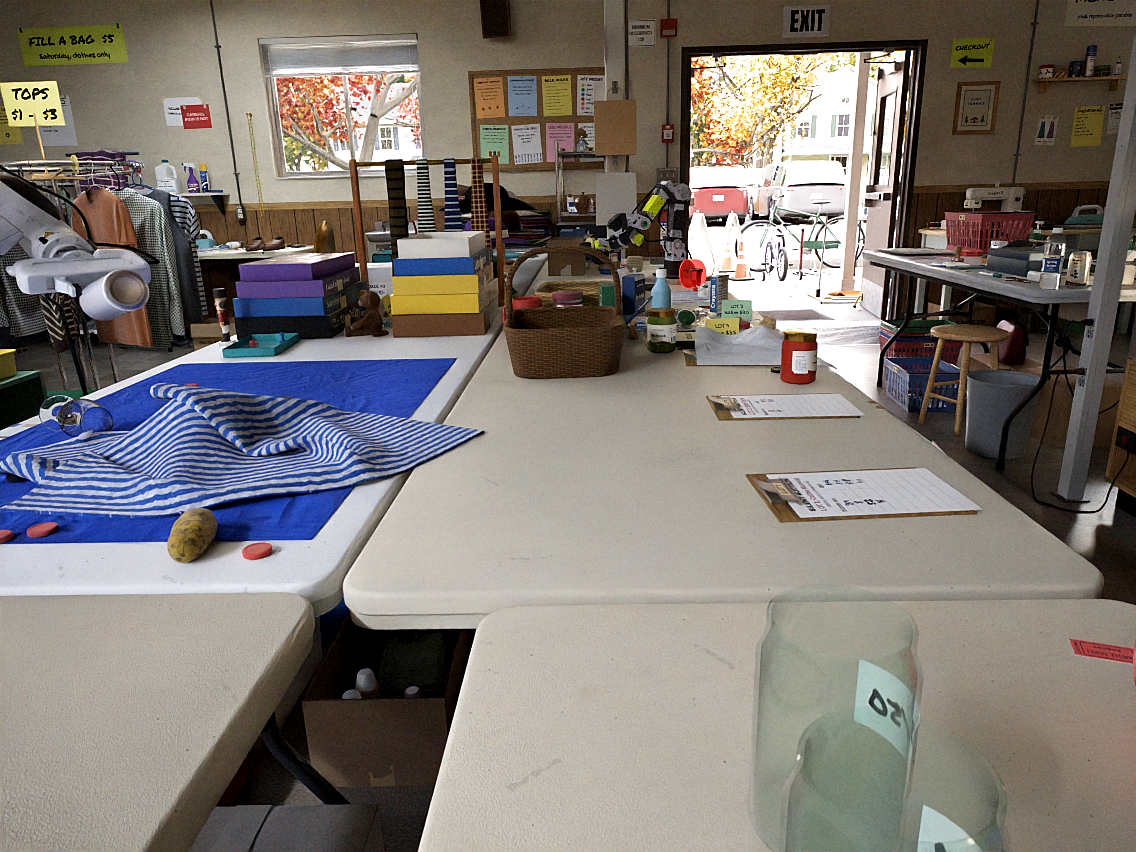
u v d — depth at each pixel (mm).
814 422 1250
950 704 569
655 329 1784
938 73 5695
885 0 5562
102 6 5683
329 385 1572
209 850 975
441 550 836
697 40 5665
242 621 706
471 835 464
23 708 592
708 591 743
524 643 660
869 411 1302
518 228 3674
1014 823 463
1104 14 5555
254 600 743
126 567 816
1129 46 5615
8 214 1328
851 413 1282
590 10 5622
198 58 5773
